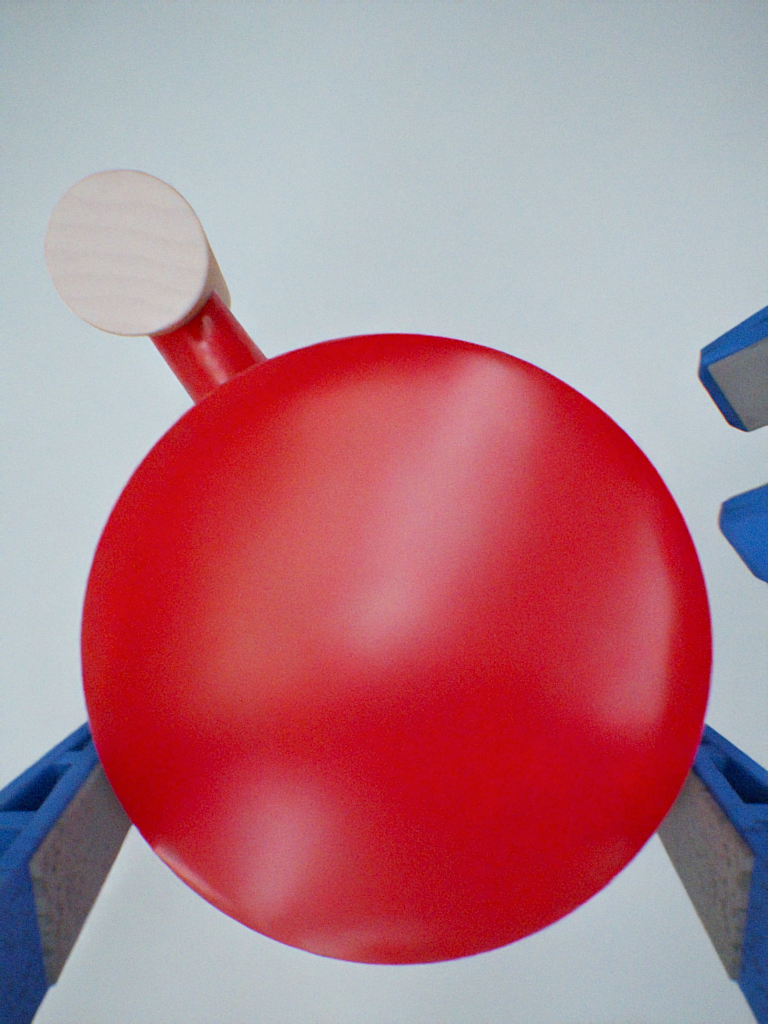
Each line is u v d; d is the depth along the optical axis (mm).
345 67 344
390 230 323
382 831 104
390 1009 257
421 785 104
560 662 103
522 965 256
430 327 311
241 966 265
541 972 255
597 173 319
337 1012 259
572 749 104
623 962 253
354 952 107
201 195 337
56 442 317
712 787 102
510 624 103
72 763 111
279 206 331
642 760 105
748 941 92
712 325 299
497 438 104
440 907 105
